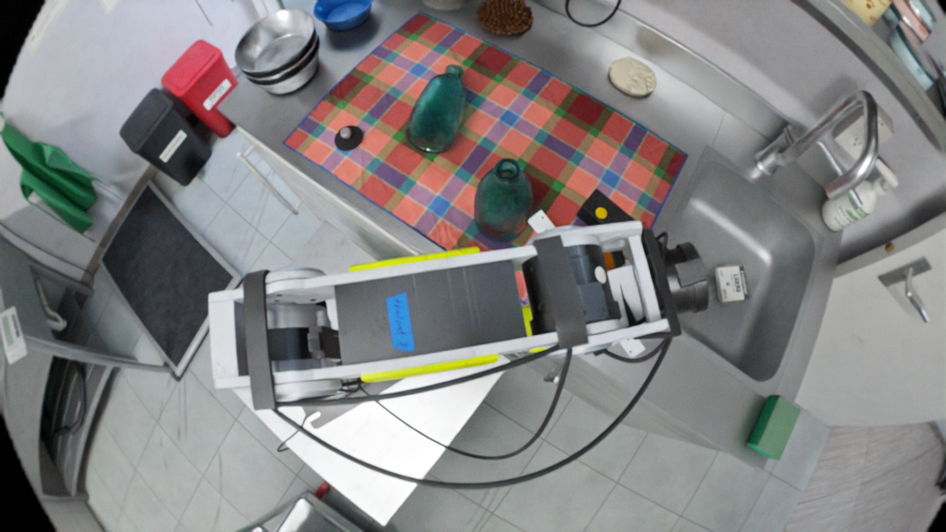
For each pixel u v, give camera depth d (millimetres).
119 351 1375
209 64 1333
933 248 438
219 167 1645
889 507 1208
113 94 1145
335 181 656
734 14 553
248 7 1564
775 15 498
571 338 235
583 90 725
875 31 273
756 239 794
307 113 694
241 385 221
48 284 1143
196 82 1317
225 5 1434
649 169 681
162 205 1522
